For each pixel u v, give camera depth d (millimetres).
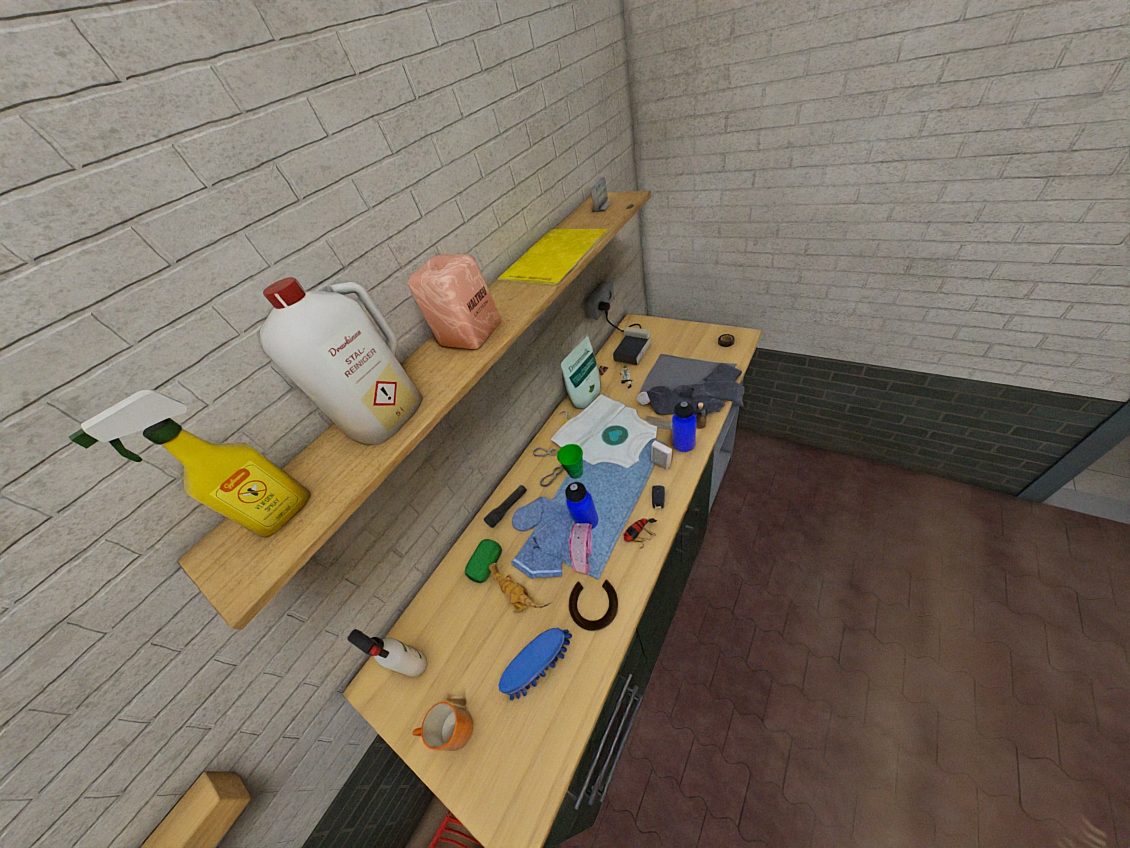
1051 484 1651
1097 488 1731
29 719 557
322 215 703
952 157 1139
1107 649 1388
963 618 1533
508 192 1059
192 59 527
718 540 1947
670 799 1379
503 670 957
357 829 1203
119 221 510
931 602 1590
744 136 1351
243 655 783
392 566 1051
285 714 895
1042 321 1298
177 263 565
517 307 965
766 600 1725
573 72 1152
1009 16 931
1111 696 1311
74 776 613
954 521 1769
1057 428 1501
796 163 1331
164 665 676
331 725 1015
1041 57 948
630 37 1317
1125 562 1538
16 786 563
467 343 866
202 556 644
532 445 1432
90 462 543
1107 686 1328
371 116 729
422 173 841
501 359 1208
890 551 1746
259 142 606
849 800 1286
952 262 1308
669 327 1719
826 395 1909
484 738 874
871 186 1275
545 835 752
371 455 719
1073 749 1253
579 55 1155
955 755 1300
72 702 590
